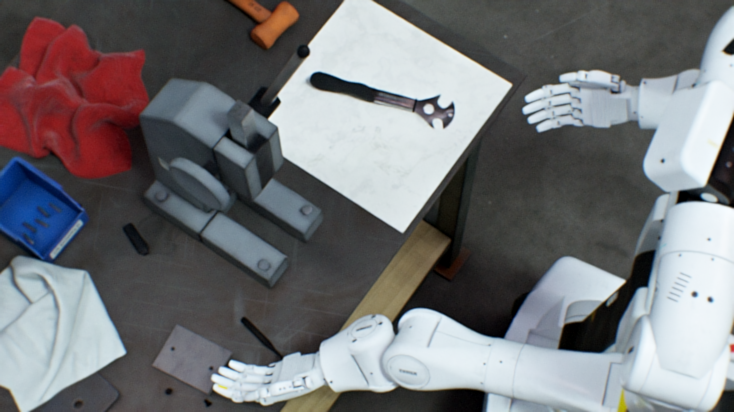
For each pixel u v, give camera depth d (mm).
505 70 2130
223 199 1692
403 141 2077
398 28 2161
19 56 2154
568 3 3224
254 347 1946
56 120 2096
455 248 2843
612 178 3030
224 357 1927
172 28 2172
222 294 1980
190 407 1910
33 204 2041
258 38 2126
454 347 1728
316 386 1826
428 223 2780
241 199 2028
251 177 1703
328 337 1950
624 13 3210
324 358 1804
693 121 1386
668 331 1380
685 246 1403
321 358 1807
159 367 1922
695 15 3205
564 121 1986
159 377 1929
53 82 2074
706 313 1370
